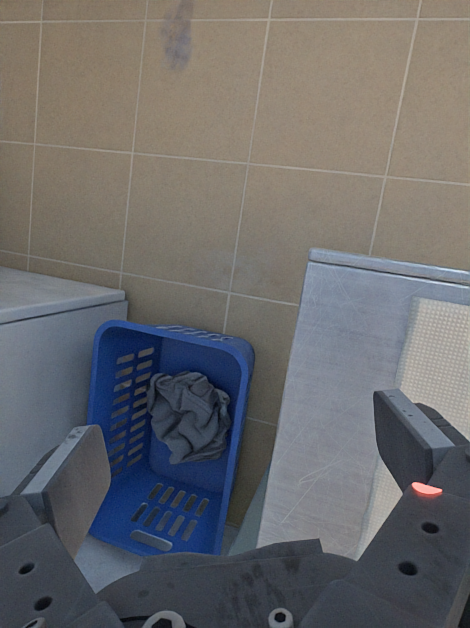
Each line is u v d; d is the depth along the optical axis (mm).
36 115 1244
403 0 920
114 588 67
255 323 1125
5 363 811
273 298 1100
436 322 225
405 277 229
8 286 1006
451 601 50
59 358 963
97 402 1004
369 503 251
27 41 1218
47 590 61
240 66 1045
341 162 1004
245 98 1052
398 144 962
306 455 260
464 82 906
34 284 1081
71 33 1172
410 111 945
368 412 245
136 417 1281
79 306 997
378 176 985
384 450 124
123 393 1092
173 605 62
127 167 1177
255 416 1161
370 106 969
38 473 106
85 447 121
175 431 1128
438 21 905
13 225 1323
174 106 1111
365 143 983
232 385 1165
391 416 113
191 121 1102
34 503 98
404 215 978
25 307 834
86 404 1105
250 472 1190
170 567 71
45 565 66
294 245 1065
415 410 110
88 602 58
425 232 970
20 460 904
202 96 1084
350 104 981
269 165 1058
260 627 57
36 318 872
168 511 1137
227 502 919
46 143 1245
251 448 1179
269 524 274
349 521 257
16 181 1297
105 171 1199
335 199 1020
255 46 1027
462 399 227
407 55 932
